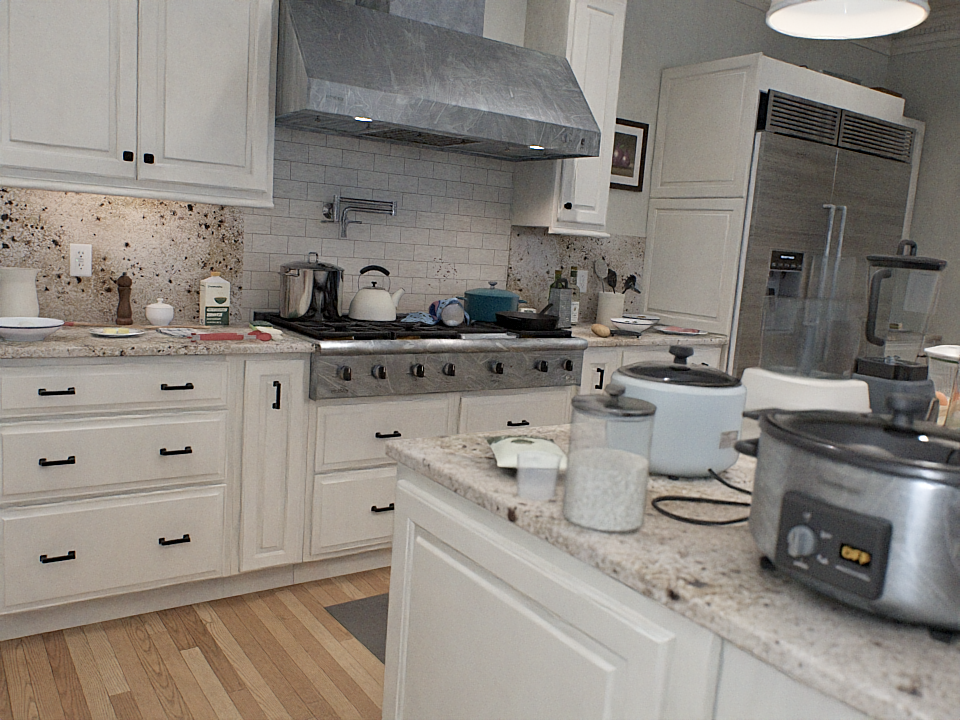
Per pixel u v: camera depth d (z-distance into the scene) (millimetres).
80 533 2426
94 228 2866
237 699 2227
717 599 921
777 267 4045
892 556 853
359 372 2832
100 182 2583
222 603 2783
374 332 2907
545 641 1129
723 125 4003
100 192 2573
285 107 2790
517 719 1188
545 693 1132
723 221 4017
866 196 4393
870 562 849
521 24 3775
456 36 3193
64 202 2799
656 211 4389
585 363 3495
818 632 856
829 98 4227
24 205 2733
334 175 3357
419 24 3106
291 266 3063
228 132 2765
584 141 3333
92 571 2464
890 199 4533
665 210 4340
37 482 2336
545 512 1179
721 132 4014
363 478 2958
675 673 956
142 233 2960
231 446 2672
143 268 2981
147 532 2540
